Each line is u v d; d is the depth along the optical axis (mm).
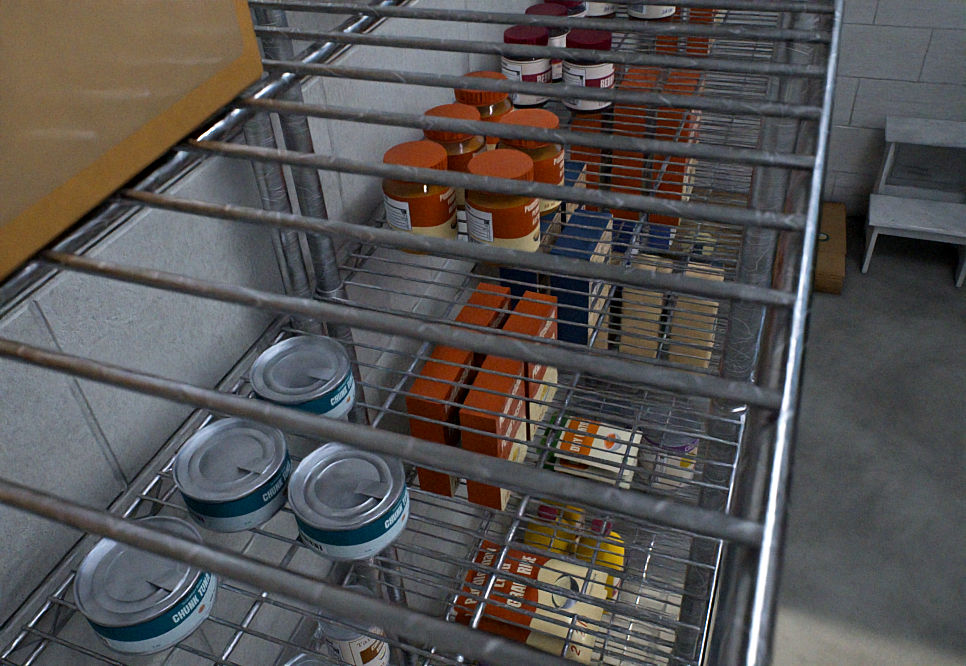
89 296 615
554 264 148
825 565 2207
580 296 1322
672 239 905
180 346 724
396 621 94
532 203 840
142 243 657
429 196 857
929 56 3044
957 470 2427
